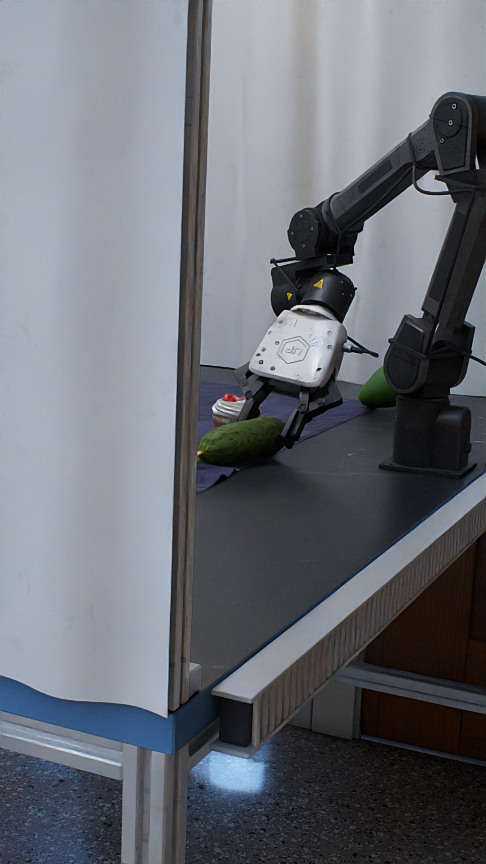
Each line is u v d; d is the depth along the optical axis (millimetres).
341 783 2159
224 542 1143
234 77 2101
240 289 2157
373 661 2298
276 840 1963
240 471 1422
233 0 2078
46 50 718
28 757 2206
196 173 715
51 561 775
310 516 1243
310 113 2055
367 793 2127
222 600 985
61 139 722
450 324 1417
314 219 1537
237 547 1129
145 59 702
